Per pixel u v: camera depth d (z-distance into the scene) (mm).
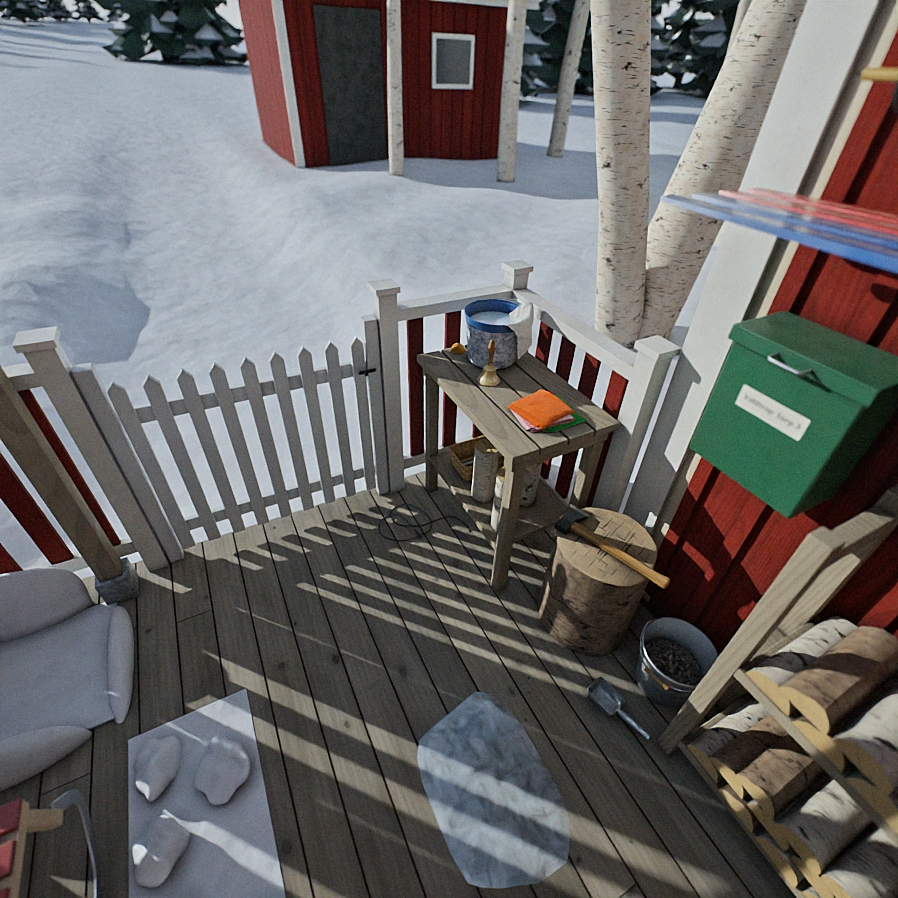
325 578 1889
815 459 974
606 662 1665
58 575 1613
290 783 1359
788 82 993
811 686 989
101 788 1334
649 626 1566
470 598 1843
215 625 1723
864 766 905
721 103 2430
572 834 1292
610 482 1712
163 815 1255
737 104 2388
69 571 1644
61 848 1232
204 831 1267
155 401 1548
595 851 1266
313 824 1289
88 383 1419
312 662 1629
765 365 1013
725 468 1165
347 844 1259
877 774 887
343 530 2081
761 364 1020
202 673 1587
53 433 1466
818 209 879
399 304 1782
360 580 1888
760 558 1368
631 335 2923
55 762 1373
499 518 1662
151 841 1178
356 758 1412
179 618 1736
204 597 1805
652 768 1419
